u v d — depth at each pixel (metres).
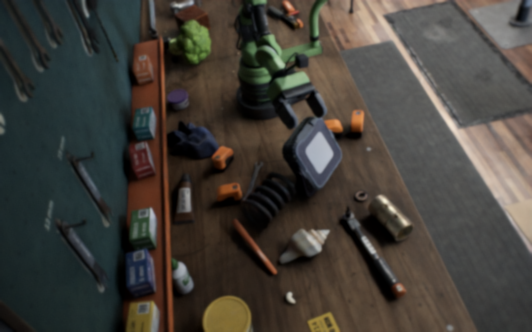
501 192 2.283
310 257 1.155
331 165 1.267
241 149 1.435
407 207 1.213
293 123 1.059
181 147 1.437
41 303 0.650
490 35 3.102
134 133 1.328
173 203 1.329
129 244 1.074
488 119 2.610
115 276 0.965
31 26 0.815
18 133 0.689
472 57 2.978
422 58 3.039
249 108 1.488
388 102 2.809
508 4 3.308
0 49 0.671
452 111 2.686
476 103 2.703
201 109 1.587
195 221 1.276
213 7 2.033
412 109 2.741
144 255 0.988
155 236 1.066
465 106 2.699
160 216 1.116
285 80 1.080
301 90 1.090
